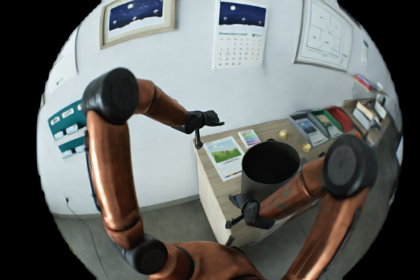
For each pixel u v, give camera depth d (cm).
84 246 101.3
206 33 69.6
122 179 24.6
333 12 67.5
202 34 69.4
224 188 89.1
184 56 74.8
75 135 67.5
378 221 124.0
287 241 141.7
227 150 108.0
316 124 132.4
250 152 70.6
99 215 136.8
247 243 131.0
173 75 79.8
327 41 90.9
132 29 52.7
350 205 16.2
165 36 63.4
